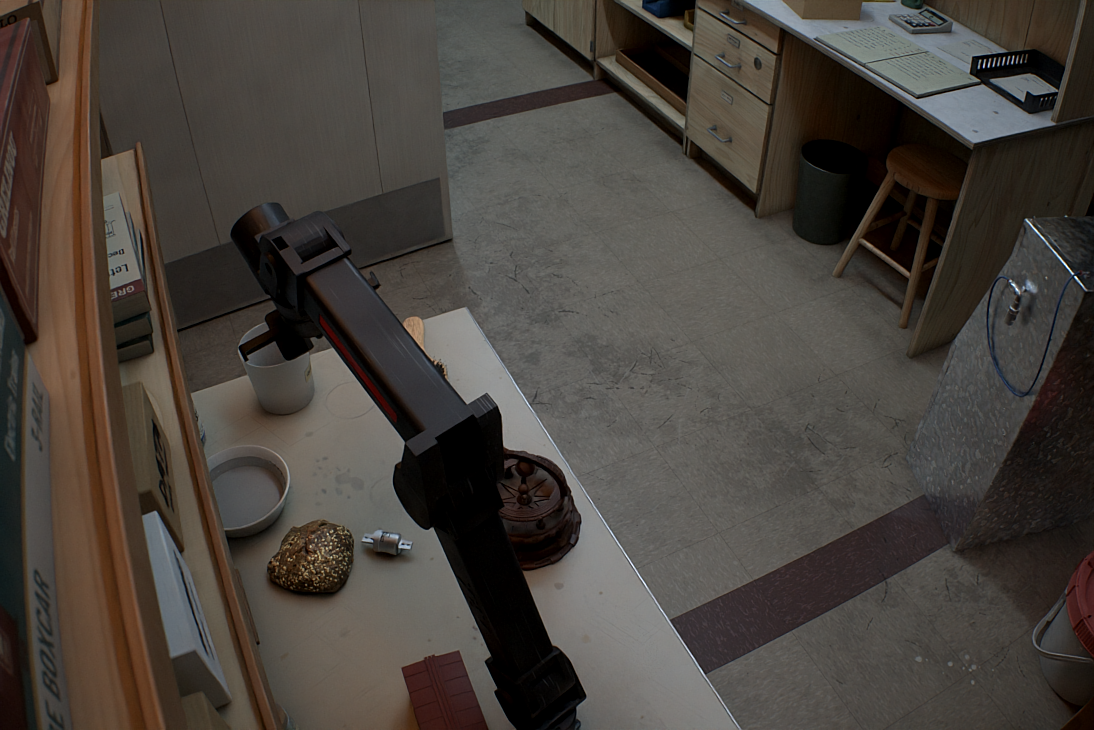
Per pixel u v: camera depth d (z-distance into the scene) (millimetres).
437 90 2523
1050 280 1550
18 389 305
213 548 607
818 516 2108
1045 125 2072
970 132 2005
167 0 1944
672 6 3227
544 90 3736
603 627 1058
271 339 945
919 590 1946
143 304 746
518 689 847
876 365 2497
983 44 2455
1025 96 2096
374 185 2625
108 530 292
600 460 2239
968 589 1941
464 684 927
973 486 1912
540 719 901
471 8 4476
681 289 2739
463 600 1085
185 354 2518
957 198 2368
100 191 501
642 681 1005
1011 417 1736
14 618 228
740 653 1843
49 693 234
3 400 282
